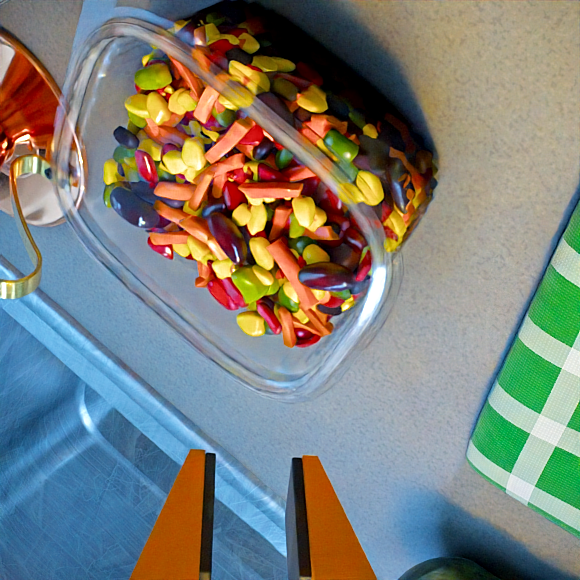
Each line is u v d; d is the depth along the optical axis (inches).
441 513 16.24
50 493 34.91
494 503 15.35
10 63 16.04
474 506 15.66
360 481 17.03
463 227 12.76
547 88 10.99
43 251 18.84
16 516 34.11
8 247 19.51
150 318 17.98
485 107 11.59
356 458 16.74
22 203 18.09
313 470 7.23
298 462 7.33
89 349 19.51
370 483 16.90
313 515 6.74
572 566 15.11
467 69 11.45
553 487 13.76
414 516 16.70
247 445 18.43
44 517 34.40
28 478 34.74
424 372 14.65
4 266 19.77
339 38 12.25
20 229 15.92
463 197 12.50
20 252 19.34
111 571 34.07
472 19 11.06
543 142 11.40
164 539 6.37
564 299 11.91
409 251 13.52
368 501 17.22
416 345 14.44
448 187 12.55
